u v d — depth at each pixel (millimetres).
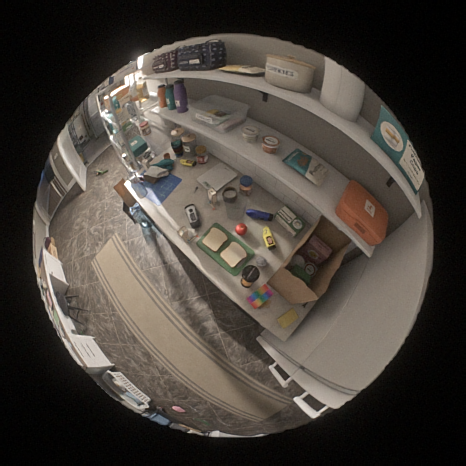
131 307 1692
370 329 324
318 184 592
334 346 441
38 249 1229
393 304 286
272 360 1507
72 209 2217
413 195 236
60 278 1490
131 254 1931
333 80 222
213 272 960
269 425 991
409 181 243
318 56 207
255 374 1444
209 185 1146
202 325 1662
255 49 353
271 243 983
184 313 1705
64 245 1949
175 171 1223
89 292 1710
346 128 297
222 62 436
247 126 667
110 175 2437
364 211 481
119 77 463
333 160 636
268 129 739
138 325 1617
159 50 419
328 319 659
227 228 1054
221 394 1326
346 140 509
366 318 390
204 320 1683
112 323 1592
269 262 980
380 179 490
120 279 1808
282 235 1038
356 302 534
